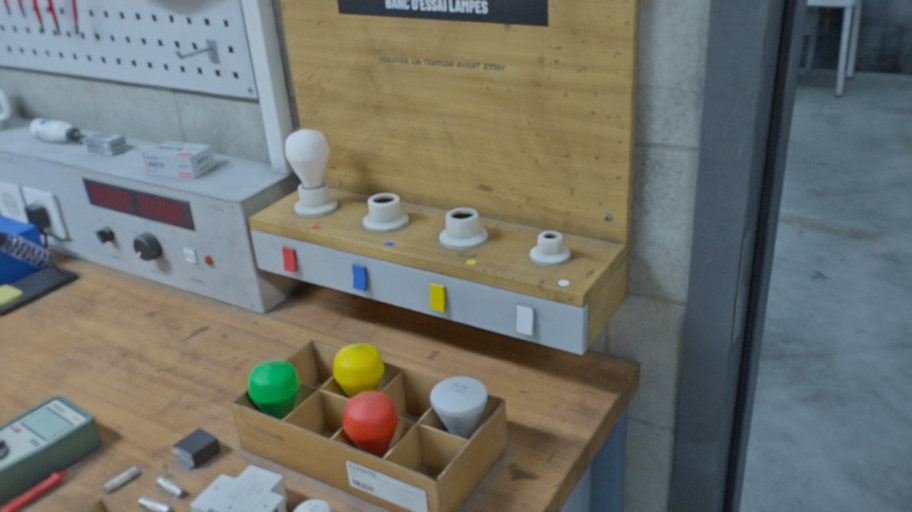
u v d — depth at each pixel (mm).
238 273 1222
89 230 1387
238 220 1166
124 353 1165
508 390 1032
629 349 1070
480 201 1067
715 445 1051
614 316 1059
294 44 1115
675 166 924
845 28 4576
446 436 870
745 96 837
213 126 1303
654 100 902
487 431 877
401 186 1127
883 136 4157
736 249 917
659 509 1167
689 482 1101
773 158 918
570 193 991
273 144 1205
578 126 945
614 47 881
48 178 1382
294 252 1099
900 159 3880
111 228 1349
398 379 969
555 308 911
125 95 1385
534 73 944
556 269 937
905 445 2171
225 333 1195
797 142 4159
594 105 923
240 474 926
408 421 893
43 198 1401
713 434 1045
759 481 2089
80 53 1376
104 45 1334
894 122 4325
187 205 1208
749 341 1035
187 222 1227
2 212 1499
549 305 914
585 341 919
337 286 1087
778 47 864
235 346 1163
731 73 835
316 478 906
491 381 1051
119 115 1418
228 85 1224
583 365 1069
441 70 1009
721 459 1077
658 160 931
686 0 838
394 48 1031
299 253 1098
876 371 2459
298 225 1090
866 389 2387
